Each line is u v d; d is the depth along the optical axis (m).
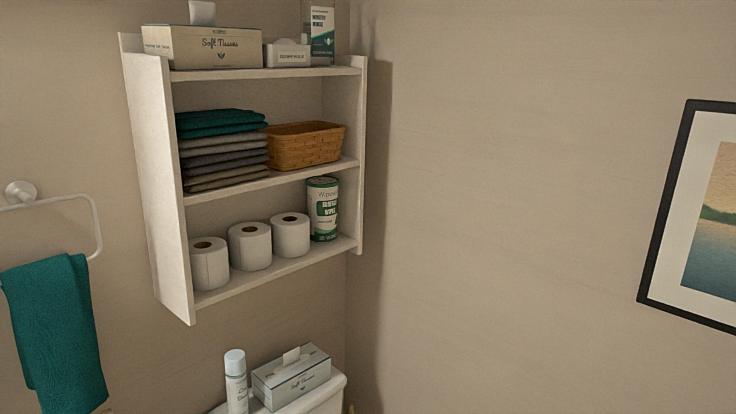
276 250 1.343
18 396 1.043
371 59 1.438
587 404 1.204
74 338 0.995
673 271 0.983
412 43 1.323
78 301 0.991
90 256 1.016
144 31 0.993
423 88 1.331
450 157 1.320
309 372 1.475
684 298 0.980
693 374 1.021
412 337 1.586
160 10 1.056
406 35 1.331
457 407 1.516
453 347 1.470
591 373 1.178
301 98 1.386
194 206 1.221
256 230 1.267
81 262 0.993
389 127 1.449
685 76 0.912
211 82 1.171
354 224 1.468
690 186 0.929
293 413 1.416
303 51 1.186
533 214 1.188
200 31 0.980
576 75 1.045
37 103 0.934
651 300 1.025
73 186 1.016
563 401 1.249
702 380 1.012
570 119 1.075
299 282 1.587
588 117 1.047
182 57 0.963
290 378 1.427
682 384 1.040
